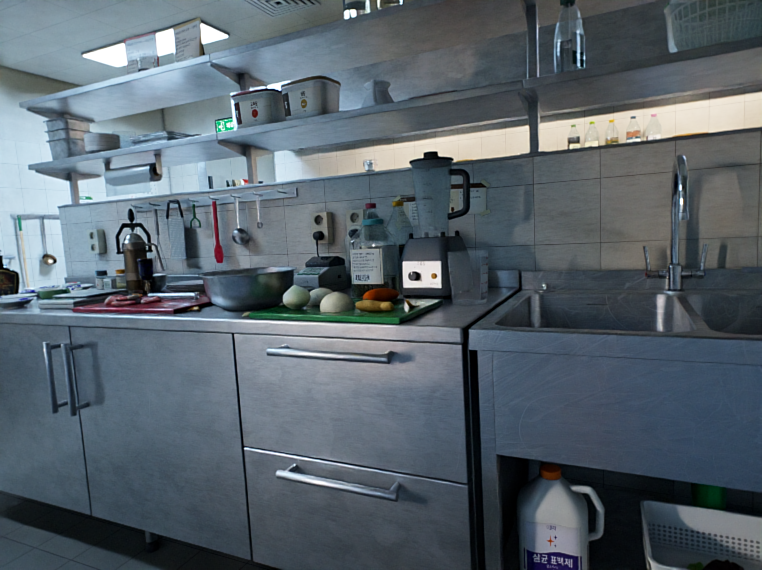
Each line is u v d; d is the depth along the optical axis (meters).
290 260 2.119
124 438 1.656
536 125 1.684
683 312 1.190
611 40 3.024
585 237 1.621
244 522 1.472
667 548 1.289
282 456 1.382
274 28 3.767
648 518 1.310
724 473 0.944
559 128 3.986
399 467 1.230
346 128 1.945
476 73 3.378
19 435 1.910
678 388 0.958
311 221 2.002
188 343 1.482
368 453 1.263
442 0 1.585
